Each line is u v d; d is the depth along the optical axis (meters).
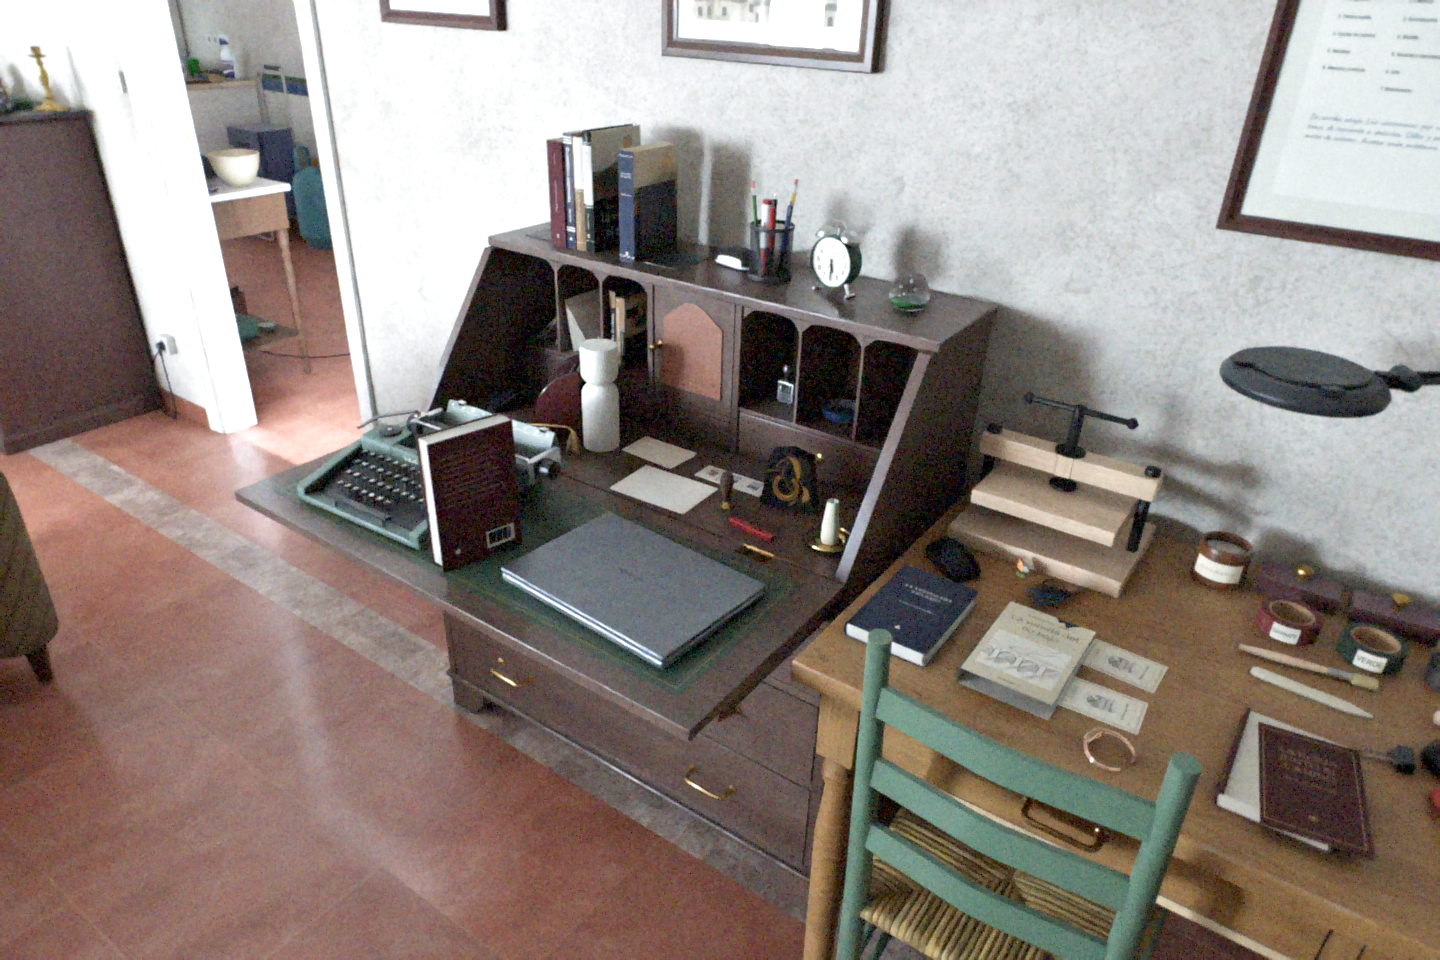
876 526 1.504
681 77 1.882
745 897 1.857
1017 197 1.593
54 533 2.951
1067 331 1.627
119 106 3.174
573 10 1.973
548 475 1.573
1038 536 1.555
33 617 2.217
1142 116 1.442
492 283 1.998
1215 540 1.521
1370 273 1.349
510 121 2.188
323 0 2.403
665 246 1.890
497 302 2.026
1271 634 1.376
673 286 1.746
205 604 2.649
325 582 2.760
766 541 1.574
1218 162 1.406
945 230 1.686
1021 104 1.535
